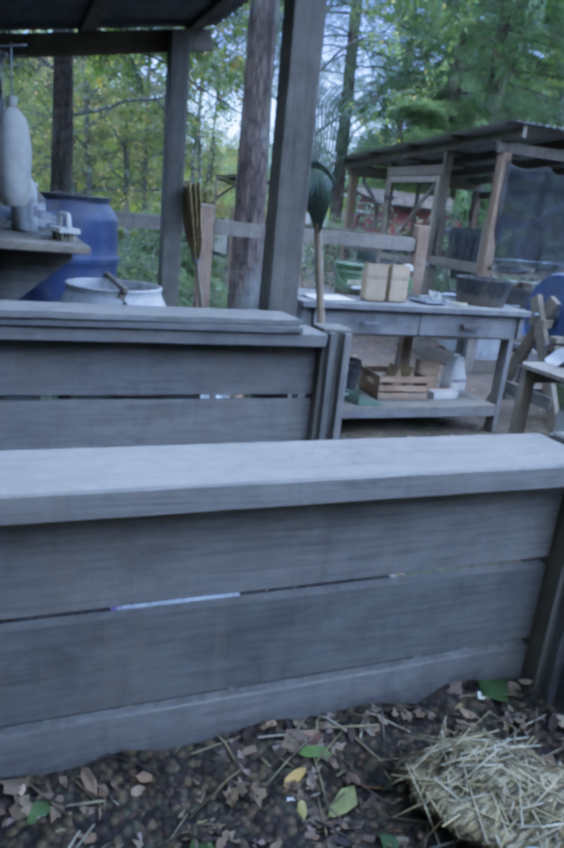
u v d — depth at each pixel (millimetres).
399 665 1086
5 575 803
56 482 756
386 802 924
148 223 4032
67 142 7350
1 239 1777
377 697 1084
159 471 815
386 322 4077
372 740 1017
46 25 2910
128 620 880
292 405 1984
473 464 949
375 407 4263
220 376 1877
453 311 4175
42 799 866
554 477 987
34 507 727
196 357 1836
